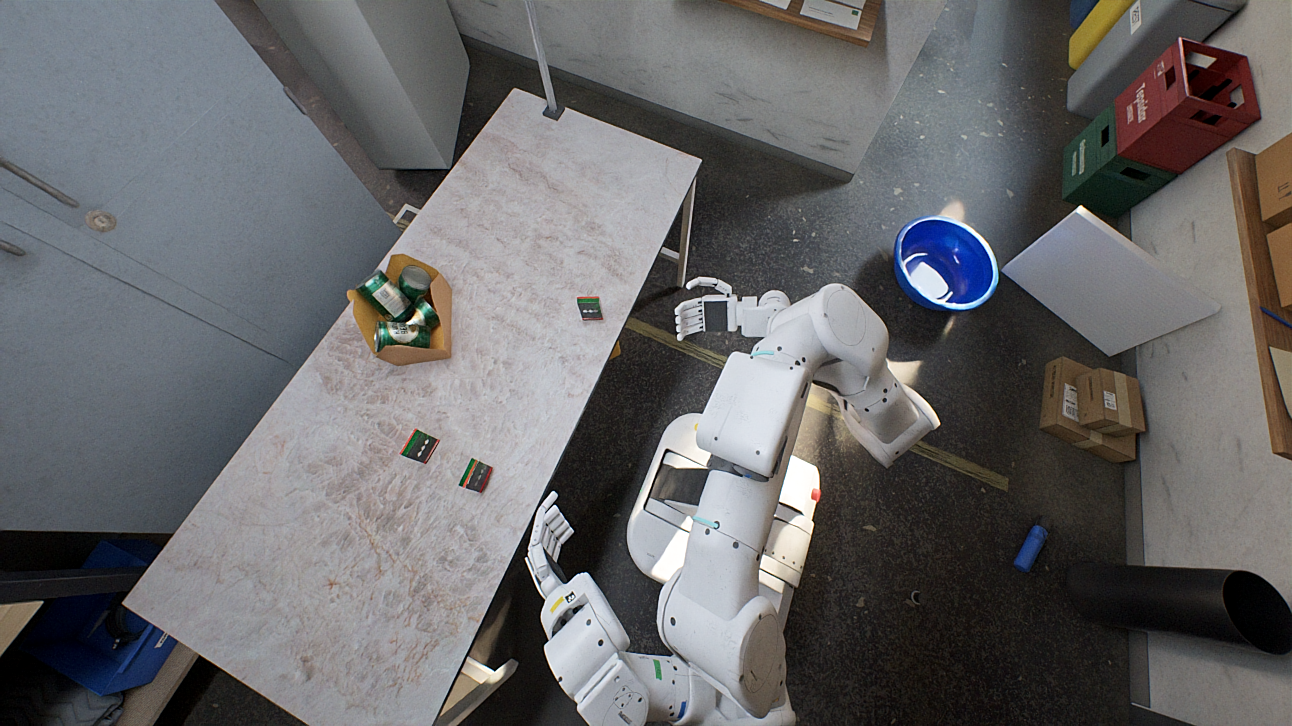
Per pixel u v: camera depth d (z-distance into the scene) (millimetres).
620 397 1811
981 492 1720
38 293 732
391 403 1047
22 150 668
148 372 910
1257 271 1265
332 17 1537
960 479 1735
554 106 1396
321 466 988
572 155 1354
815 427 1793
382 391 1057
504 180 1308
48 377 775
